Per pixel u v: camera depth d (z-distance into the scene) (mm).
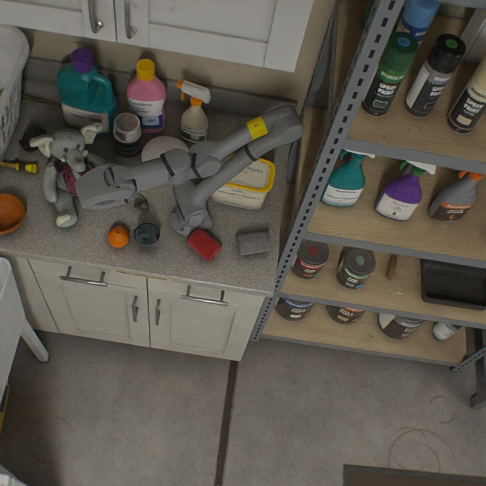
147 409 2402
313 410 2475
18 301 1844
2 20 1345
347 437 2441
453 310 2156
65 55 1884
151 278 1734
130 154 1861
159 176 1492
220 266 1745
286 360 2558
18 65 1674
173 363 2497
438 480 2395
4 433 2297
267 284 1737
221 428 2408
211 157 1519
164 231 1775
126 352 2495
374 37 1094
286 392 2497
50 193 1714
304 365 2557
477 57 1480
